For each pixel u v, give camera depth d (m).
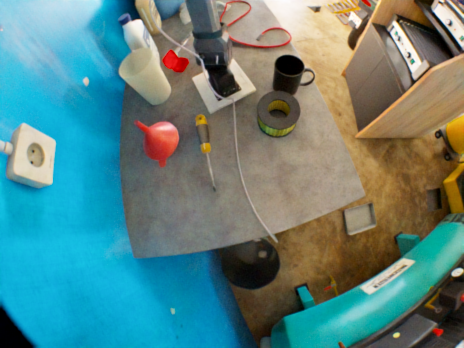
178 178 0.423
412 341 0.197
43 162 0.144
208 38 0.338
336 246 1.089
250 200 0.406
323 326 0.483
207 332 0.407
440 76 0.619
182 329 0.310
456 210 1.051
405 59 0.931
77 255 0.167
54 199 0.169
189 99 0.515
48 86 0.193
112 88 0.457
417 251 0.695
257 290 0.955
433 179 1.274
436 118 1.038
